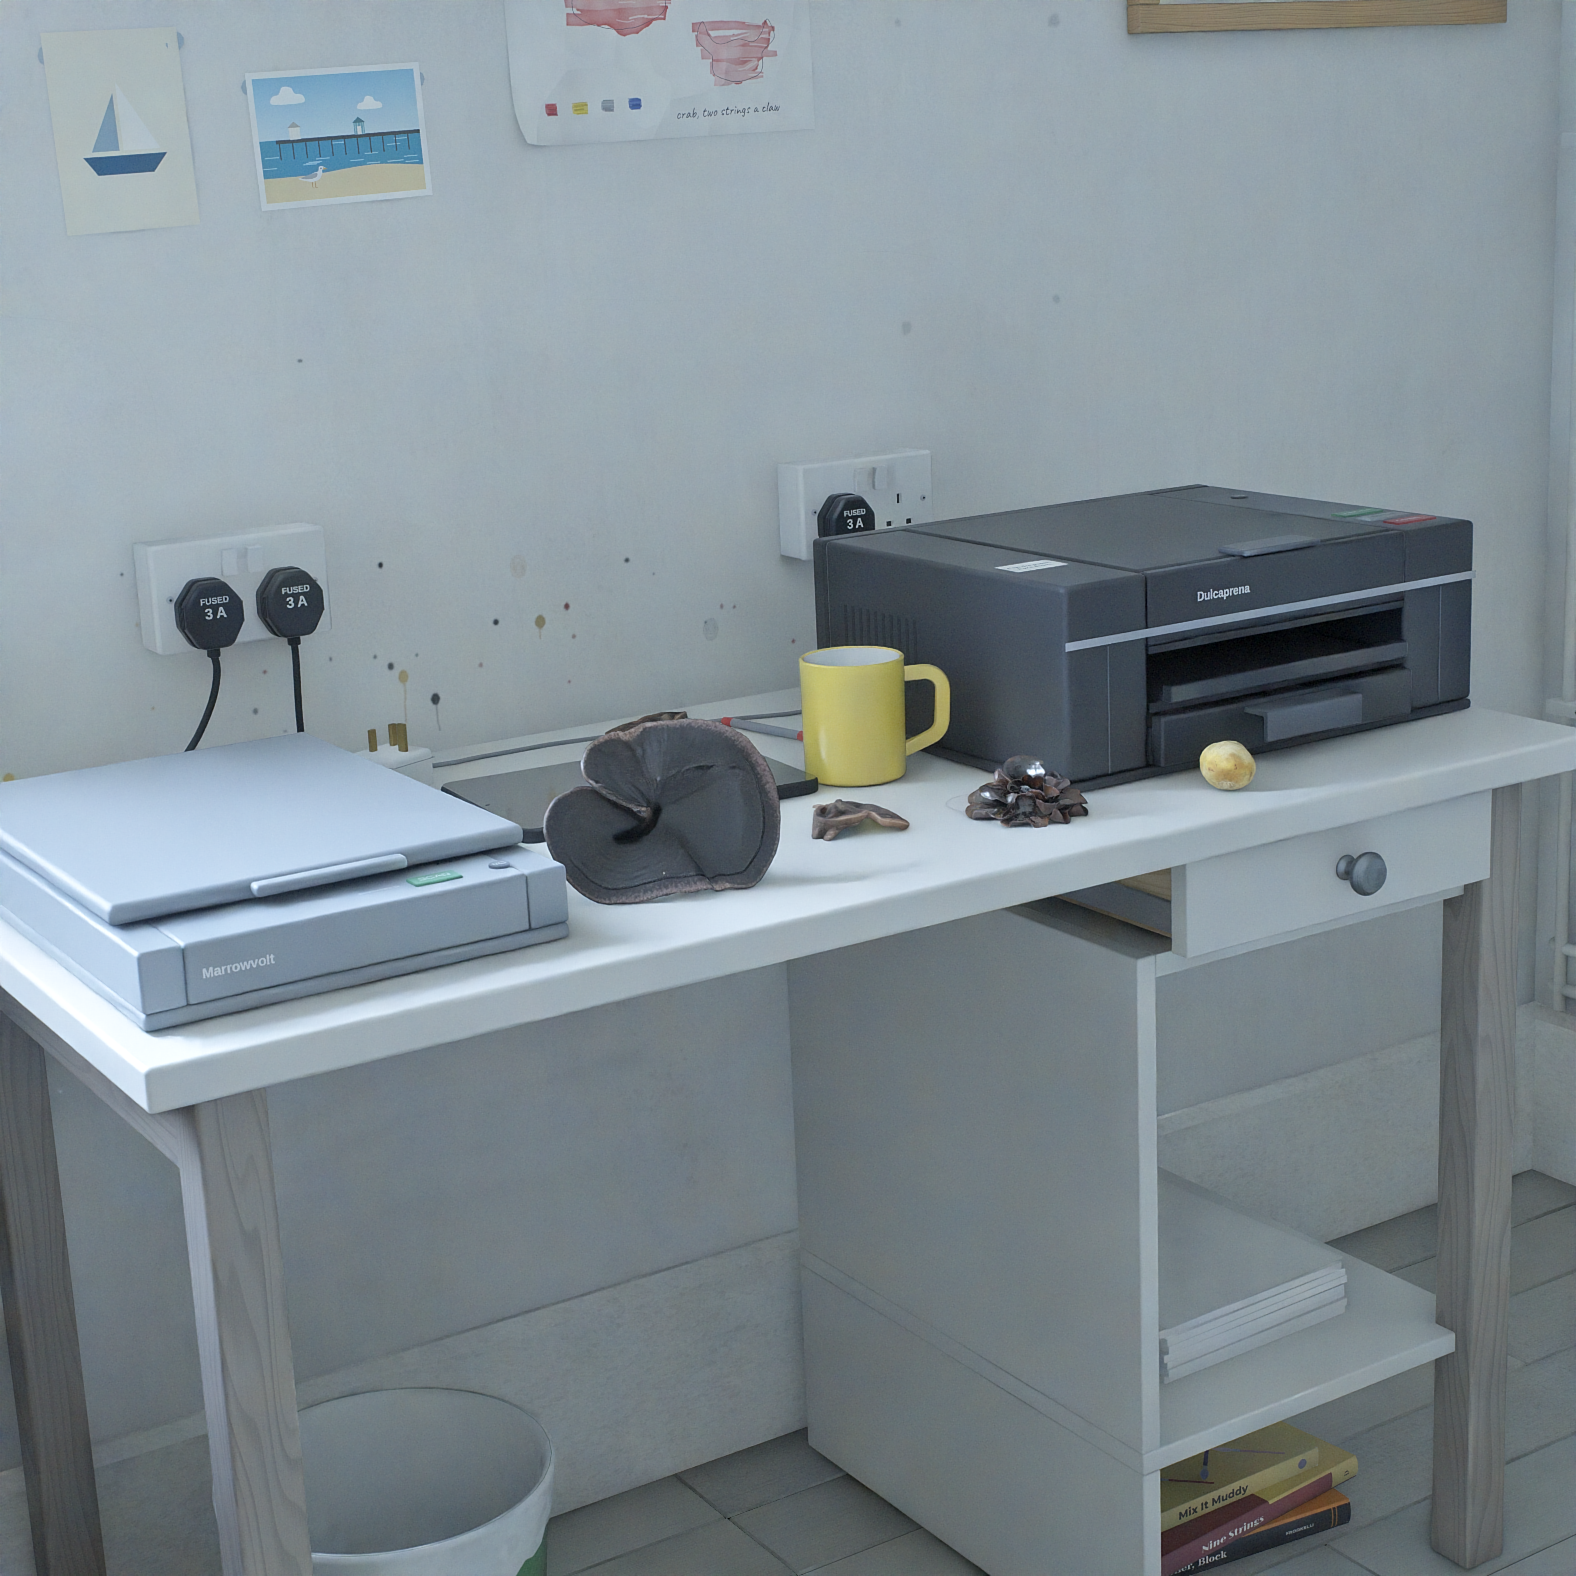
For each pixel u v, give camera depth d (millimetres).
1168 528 2132
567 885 1761
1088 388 2513
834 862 1788
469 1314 2319
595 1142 2359
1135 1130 1952
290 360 2066
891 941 2196
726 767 1739
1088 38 2437
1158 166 2510
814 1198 2380
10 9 1901
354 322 2090
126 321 1989
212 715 2084
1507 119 2756
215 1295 1535
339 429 2099
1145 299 2531
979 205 2404
